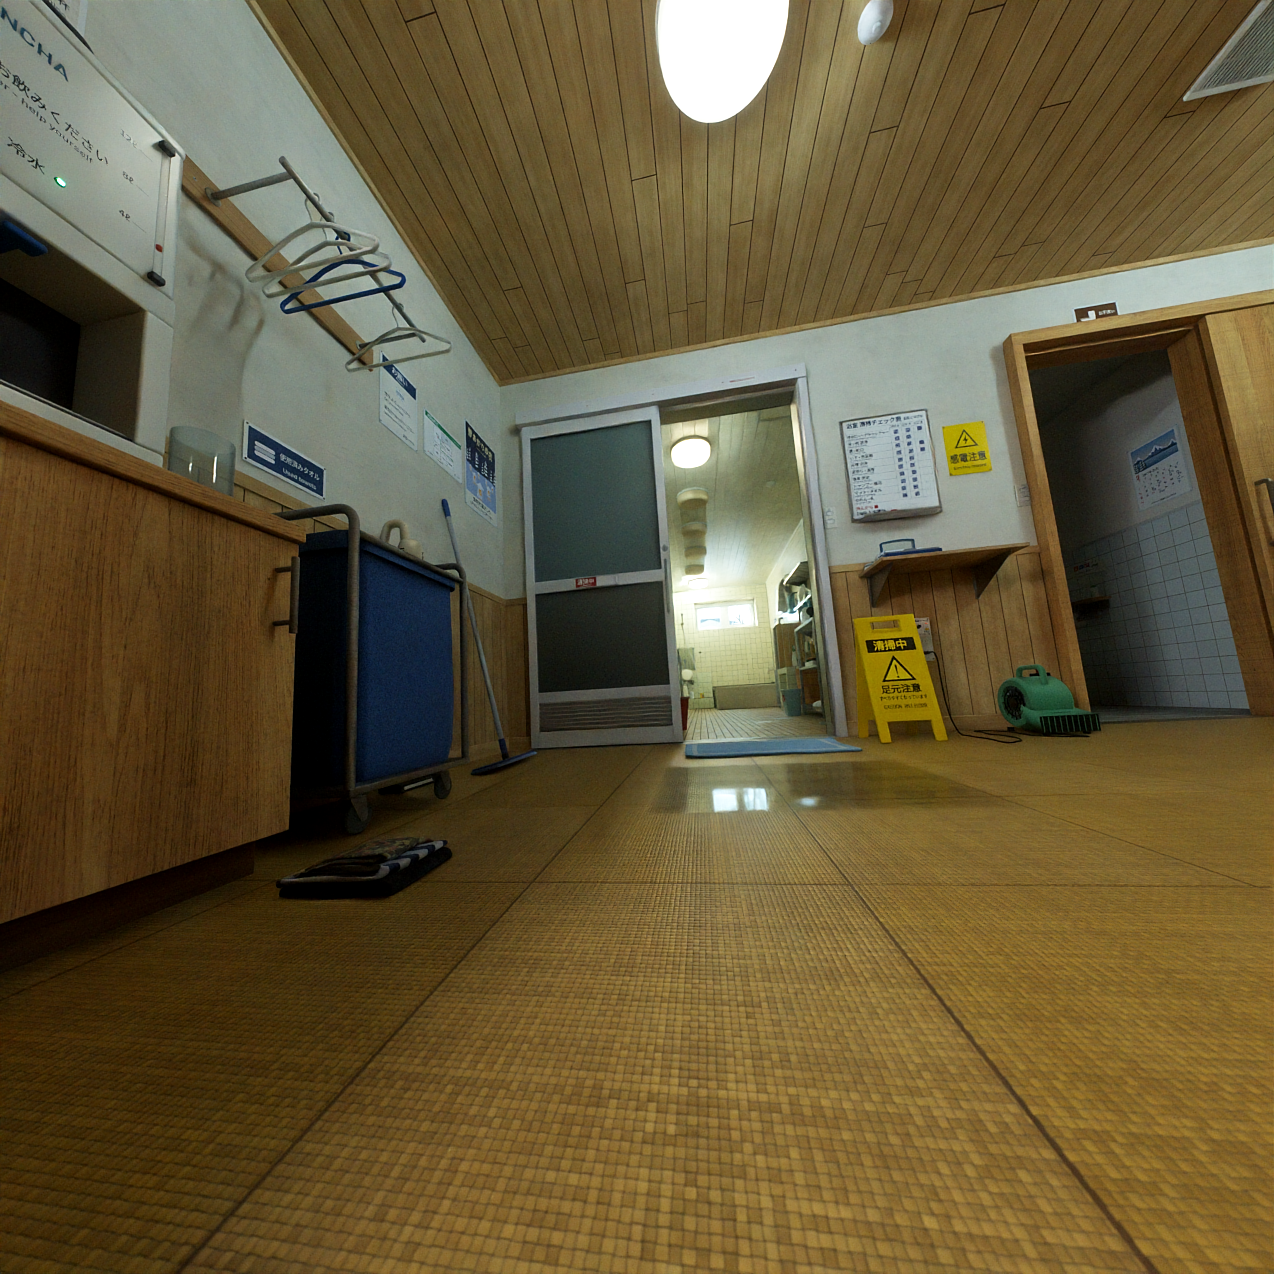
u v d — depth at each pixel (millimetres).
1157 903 473
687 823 875
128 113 622
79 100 570
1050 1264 190
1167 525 2662
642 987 387
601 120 1575
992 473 2268
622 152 1671
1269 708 2007
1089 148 1750
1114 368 2896
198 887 659
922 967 391
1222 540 2134
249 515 699
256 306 1211
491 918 531
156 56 1015
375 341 1428
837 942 438
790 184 1811
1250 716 2027
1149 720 2110
